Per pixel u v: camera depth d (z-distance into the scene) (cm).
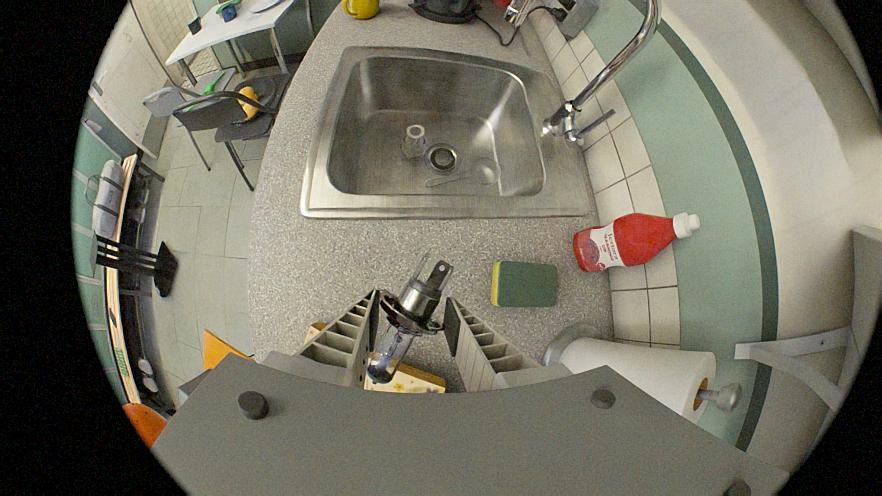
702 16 16.2
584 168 47.1
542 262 37.3
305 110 31.5
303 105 31.6
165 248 52.4
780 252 11.6
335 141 33.2
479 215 35.8
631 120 35.0
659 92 28.5
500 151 59.3
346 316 8.6
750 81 13.2
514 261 35.8
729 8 11.2
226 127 59.0
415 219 32.9
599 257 34.2
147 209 47.0
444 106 57.8
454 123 60.3
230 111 43.6
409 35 44.0
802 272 7.9
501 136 58.8
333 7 93.4
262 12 50.5
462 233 34.6
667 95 27.2
